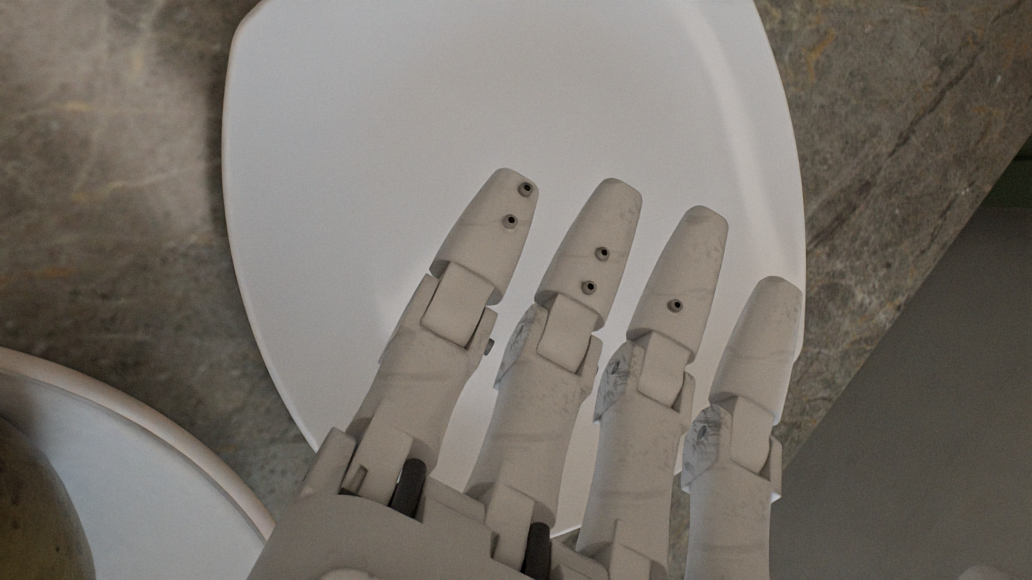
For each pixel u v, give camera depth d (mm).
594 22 278
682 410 142
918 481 735
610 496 124
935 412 780
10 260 211
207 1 227
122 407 187
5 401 180
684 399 144
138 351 228
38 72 209
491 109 262
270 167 225
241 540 207
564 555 110
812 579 727
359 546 84
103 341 223
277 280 229
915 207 381
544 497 115
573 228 152
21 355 177
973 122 395
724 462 139
